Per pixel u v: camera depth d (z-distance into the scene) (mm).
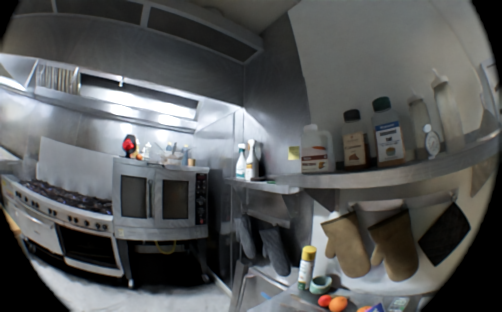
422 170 162
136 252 1375
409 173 188
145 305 471
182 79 1069
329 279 376
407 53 364
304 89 845
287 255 660
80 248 571
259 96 1194
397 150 276
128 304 373
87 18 598
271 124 1025
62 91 1116
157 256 1471
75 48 557
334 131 654
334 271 416
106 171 1426
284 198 698
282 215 783
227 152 1442
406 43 361
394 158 279
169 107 2283
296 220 699
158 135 2151
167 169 1339
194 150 2316
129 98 1907
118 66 783
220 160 1532
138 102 1988
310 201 669
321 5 783
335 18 694
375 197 422
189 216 1284
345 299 215
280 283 605
